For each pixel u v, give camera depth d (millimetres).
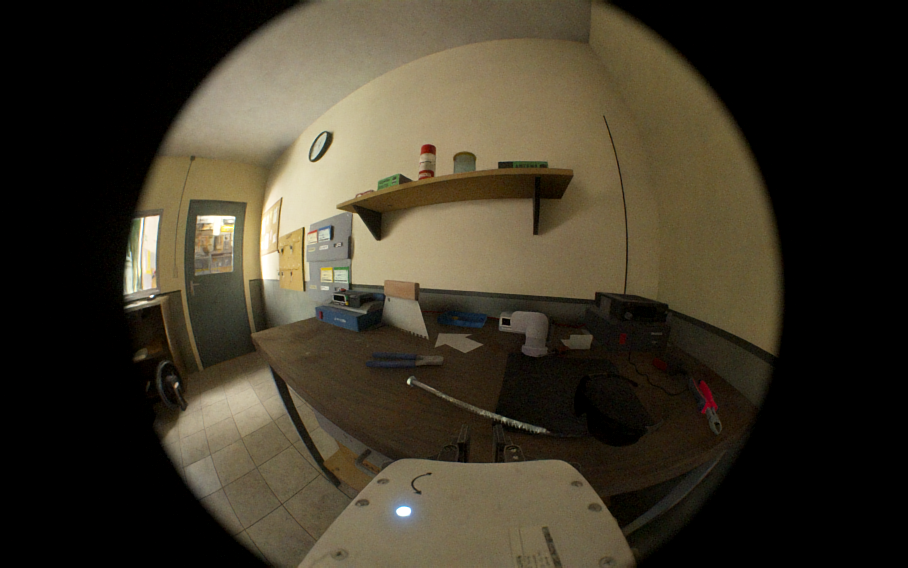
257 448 494
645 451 95
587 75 358
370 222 768
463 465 72
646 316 326
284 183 1245
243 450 406
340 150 903
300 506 307
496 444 105
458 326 612
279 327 472
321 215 1012
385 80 721
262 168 1362
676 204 301
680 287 331
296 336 428
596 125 440
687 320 287
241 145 758
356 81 719
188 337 644
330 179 954
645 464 79
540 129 534
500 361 378
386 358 377
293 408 453
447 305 774
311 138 1036
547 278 627
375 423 195
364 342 449
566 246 587
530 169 417
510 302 685
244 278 1480
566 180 416
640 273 490
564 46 318
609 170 471
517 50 431
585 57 306
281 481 388
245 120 502
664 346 301
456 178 490
